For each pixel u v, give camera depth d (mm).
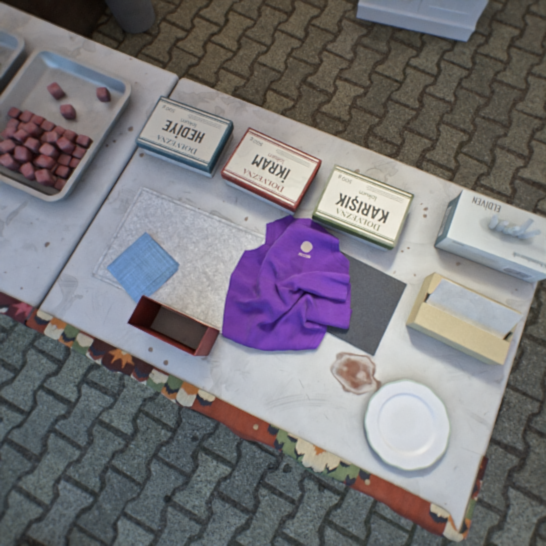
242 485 1343
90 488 1348
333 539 1300
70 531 1318
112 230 792
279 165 766
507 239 711
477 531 1304
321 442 689
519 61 1760
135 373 719
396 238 727
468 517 657
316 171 768
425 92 1730
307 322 730
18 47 856
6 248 784
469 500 666
